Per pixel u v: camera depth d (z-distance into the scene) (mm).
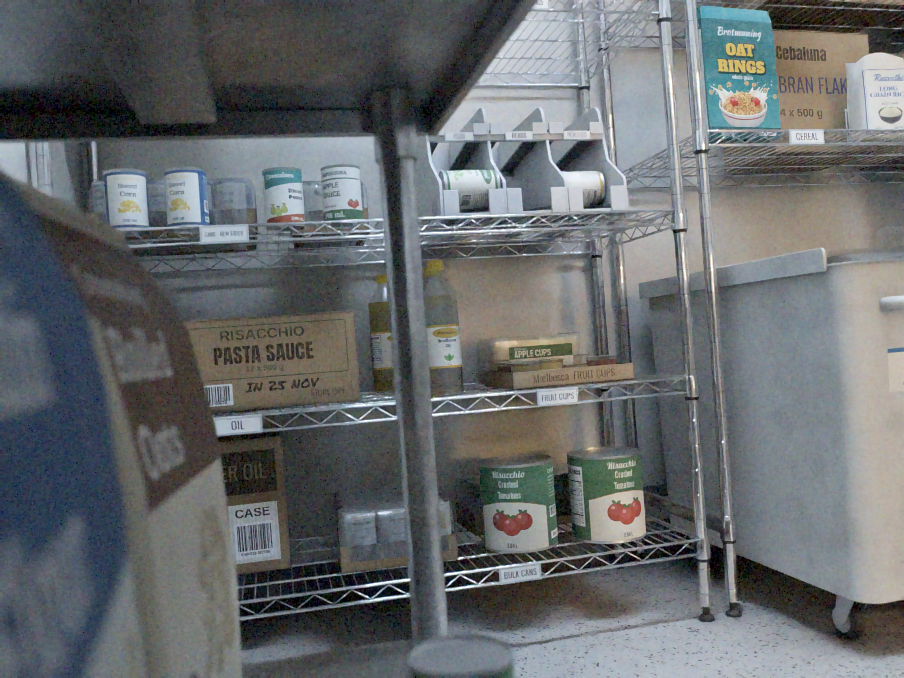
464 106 2001
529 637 1602
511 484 1605
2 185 302
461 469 1986
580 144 1745
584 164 1783
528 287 2030
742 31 1744
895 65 1833
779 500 1566
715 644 1495
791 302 1478
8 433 185
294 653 1604
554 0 2057
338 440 1920
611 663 1445
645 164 1926
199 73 723
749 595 1751
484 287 2005
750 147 1815
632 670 1408
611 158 2043
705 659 1430
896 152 1981
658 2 1614
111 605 289
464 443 1988
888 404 1364
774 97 1767
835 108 1947
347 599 1915
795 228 2203
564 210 1567
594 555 1564
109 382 458
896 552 1369
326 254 1920
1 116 863
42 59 726
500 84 1997
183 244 1404
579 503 1661
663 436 1998
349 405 1575
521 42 2036
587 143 1743
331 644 1641
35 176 1410
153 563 460
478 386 1861
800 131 1675
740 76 1739
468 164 1782
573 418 2052
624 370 1658
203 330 1529
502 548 1617
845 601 1449
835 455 1400
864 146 1897
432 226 1554
